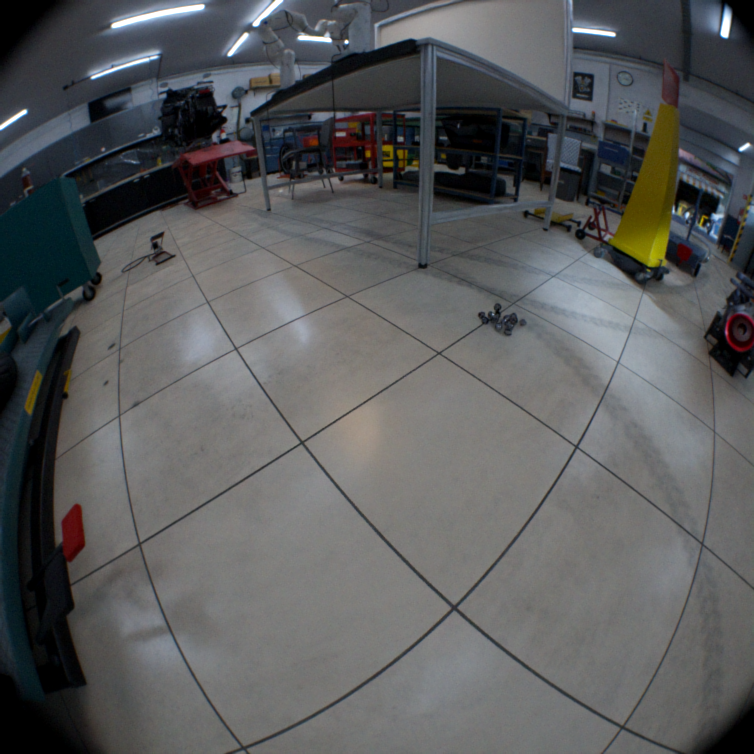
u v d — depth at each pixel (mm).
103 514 399
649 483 448
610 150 2214
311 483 505
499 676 254
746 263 2197
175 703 177
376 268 1159
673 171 822
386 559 406
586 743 121
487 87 1060
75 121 2120
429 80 655
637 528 385
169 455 529
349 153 6958
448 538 428
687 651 169
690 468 448
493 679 252
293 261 1256
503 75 776
